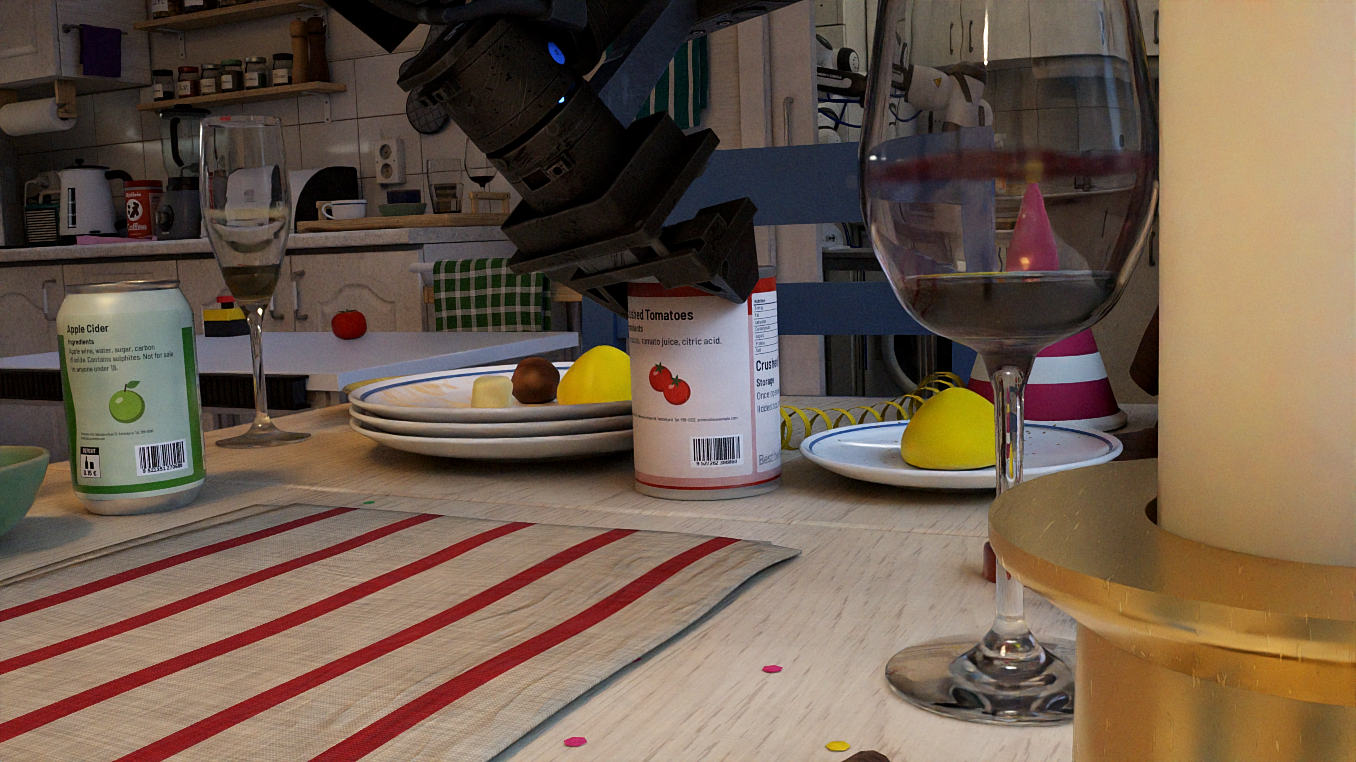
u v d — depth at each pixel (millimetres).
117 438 599
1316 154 62
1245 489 66
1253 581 61
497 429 658
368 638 397
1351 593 58
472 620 411
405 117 3246
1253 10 63
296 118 3404
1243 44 64
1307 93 62
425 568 481
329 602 439
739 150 1221
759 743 311
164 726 328
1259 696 62
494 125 537
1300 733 61
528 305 2326
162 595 455
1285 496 65
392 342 2123
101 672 372
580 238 564
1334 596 58
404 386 822
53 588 465
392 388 811
